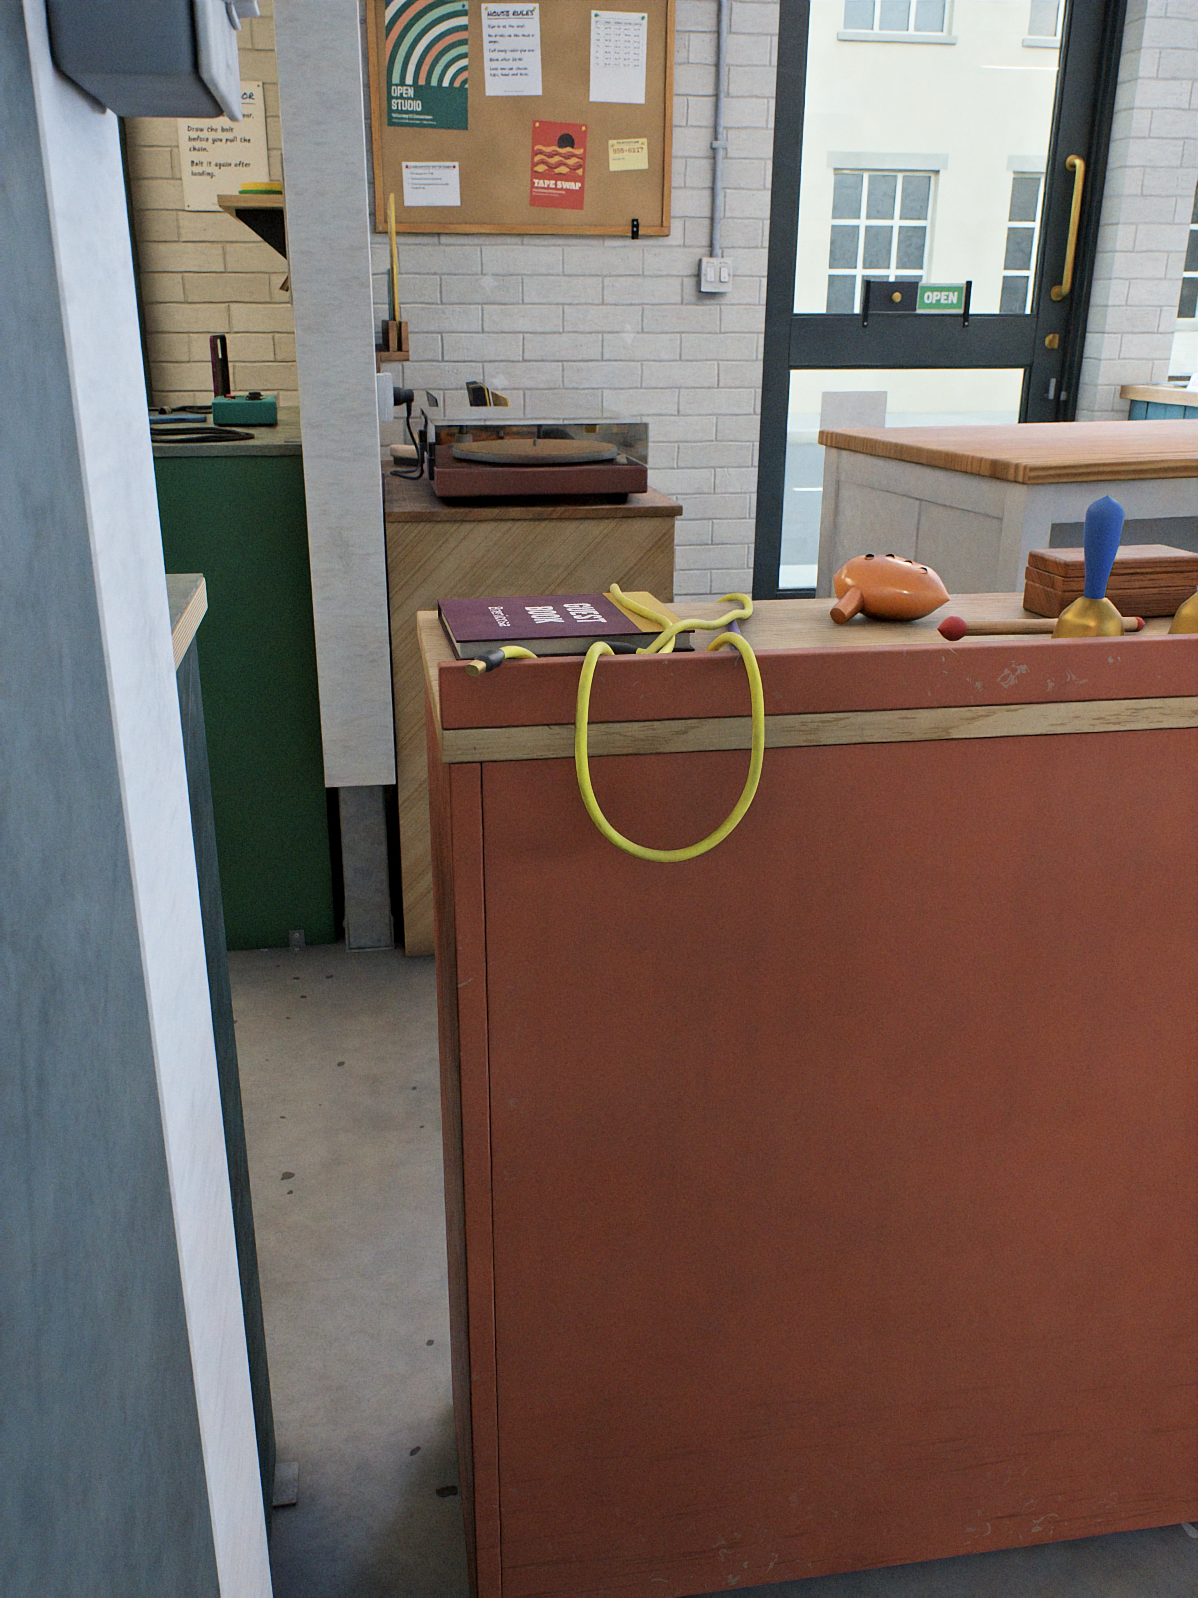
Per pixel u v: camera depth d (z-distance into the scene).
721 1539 1.082
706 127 3.576
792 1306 1.011
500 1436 1.008
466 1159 0.917
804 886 0.889
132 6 0.329
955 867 0.902
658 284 3.693
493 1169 0.926
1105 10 3.790
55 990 0.289
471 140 3.484
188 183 3.420
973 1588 1.215
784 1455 1.062
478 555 2.177
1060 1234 1.029
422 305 3.614
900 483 2.194
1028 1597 1.207
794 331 3.963
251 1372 1.180
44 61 0.325
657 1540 1.071
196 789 1.024
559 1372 0.996
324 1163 1.819
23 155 0.299
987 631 1.013
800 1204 0.979
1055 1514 1.135
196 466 2.130
